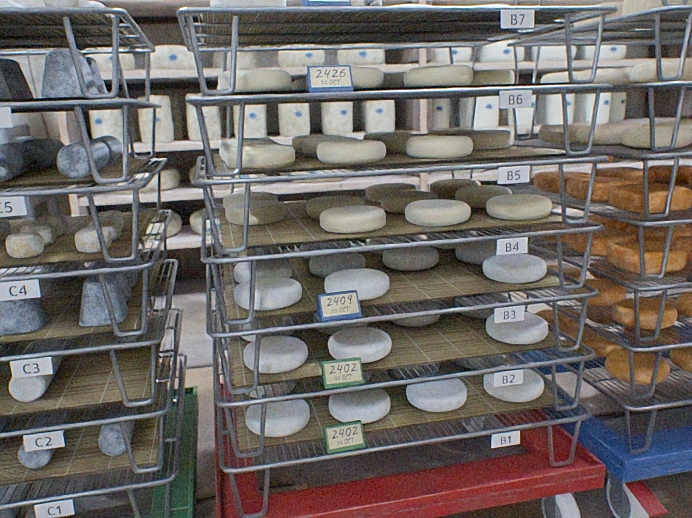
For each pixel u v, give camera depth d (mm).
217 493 1004
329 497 1012
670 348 1033
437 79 912
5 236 991
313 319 1214
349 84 829
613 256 1120
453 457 1382
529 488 1020
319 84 823
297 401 1038
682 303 1166
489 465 1085
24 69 2647
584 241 1215
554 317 1002
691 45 2942
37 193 765
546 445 1141
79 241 865
